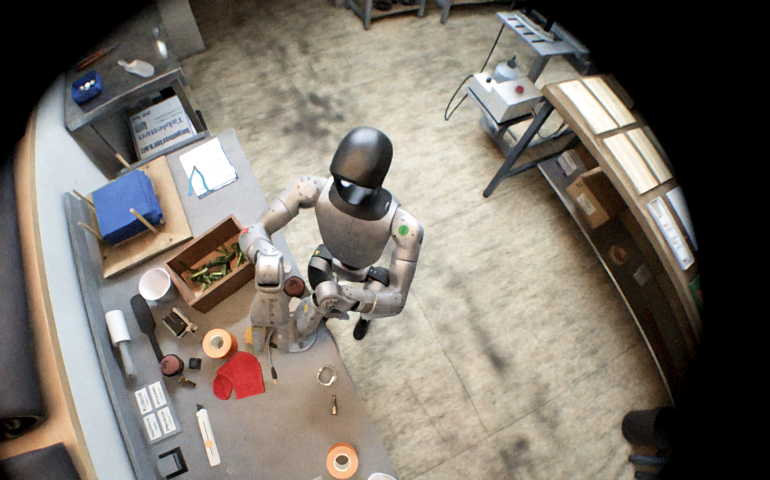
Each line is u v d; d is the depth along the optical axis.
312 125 2.163
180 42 2.212
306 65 2.299
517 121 1.692
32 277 0.470
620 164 1.102
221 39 2.397
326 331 0.952
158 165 1.061
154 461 0.874
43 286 0.472
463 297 1.880
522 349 1.809
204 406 0.908
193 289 0.983
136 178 0.966
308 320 0.761
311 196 0.782
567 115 1.183
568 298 1.872
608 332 1.822
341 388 0.915
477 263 1.926
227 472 0.860
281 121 2.176
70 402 0.435
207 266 0.988
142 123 1.842
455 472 1.669
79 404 0.739
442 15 2.345
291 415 0.901
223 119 2.191
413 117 2.173
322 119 2.174
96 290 0.979
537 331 1.830
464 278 1.906
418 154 2.101
